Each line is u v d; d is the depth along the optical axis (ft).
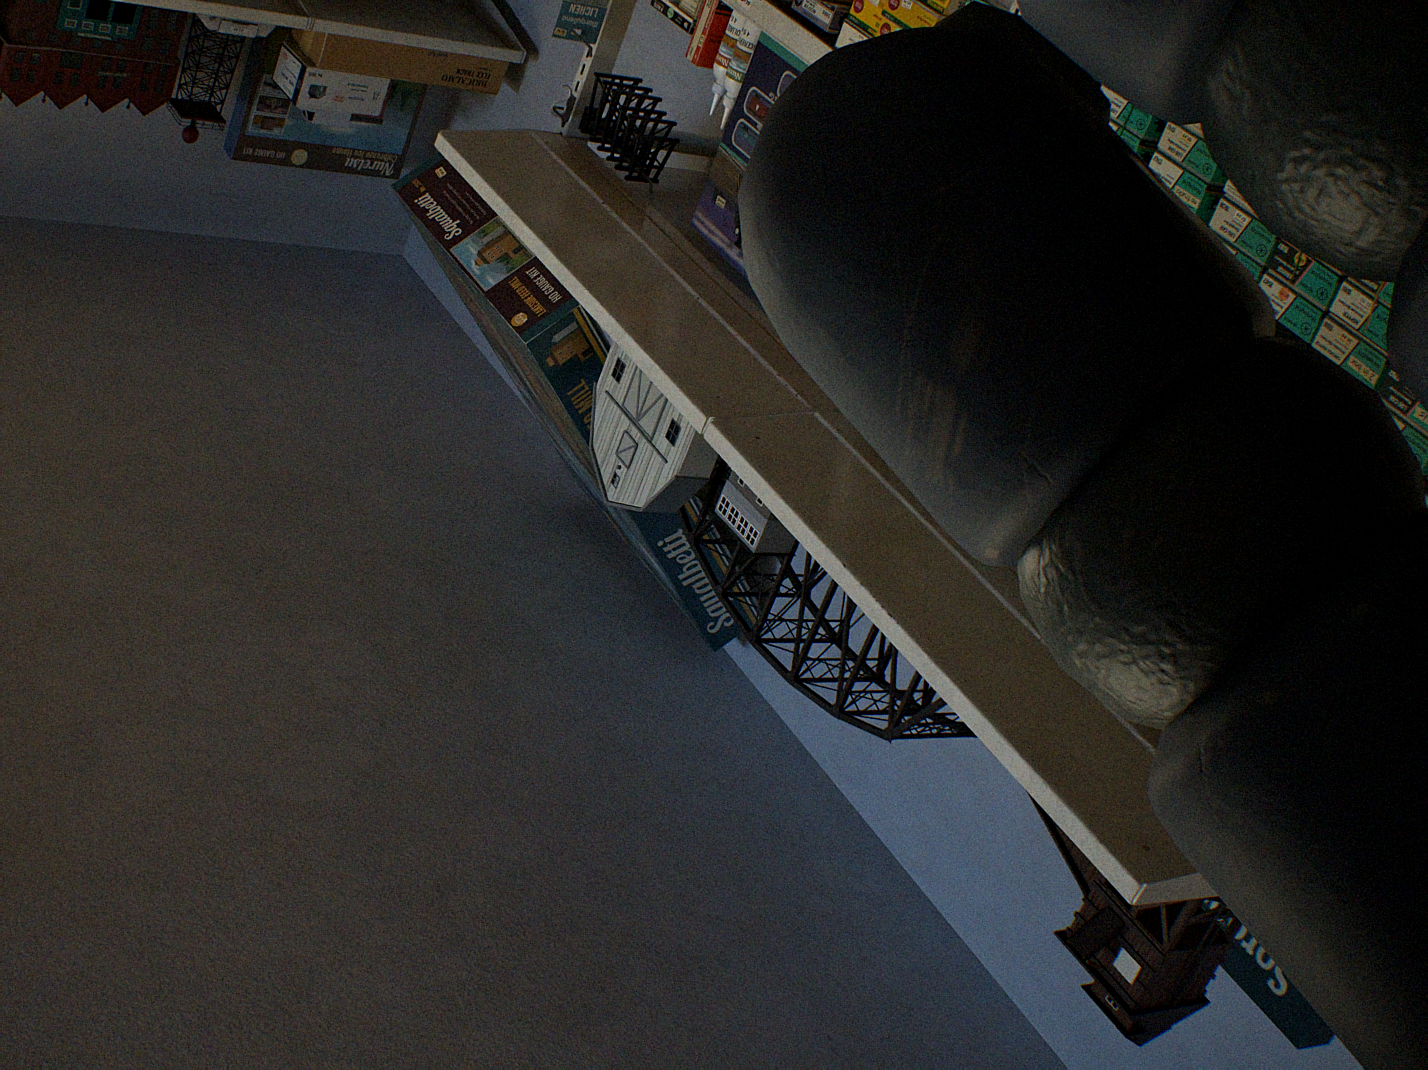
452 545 10.695
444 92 13.349
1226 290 0.226
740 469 7.813
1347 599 0.208
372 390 11.961
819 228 0.234
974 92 0.231
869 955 8.738
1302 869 0.209
